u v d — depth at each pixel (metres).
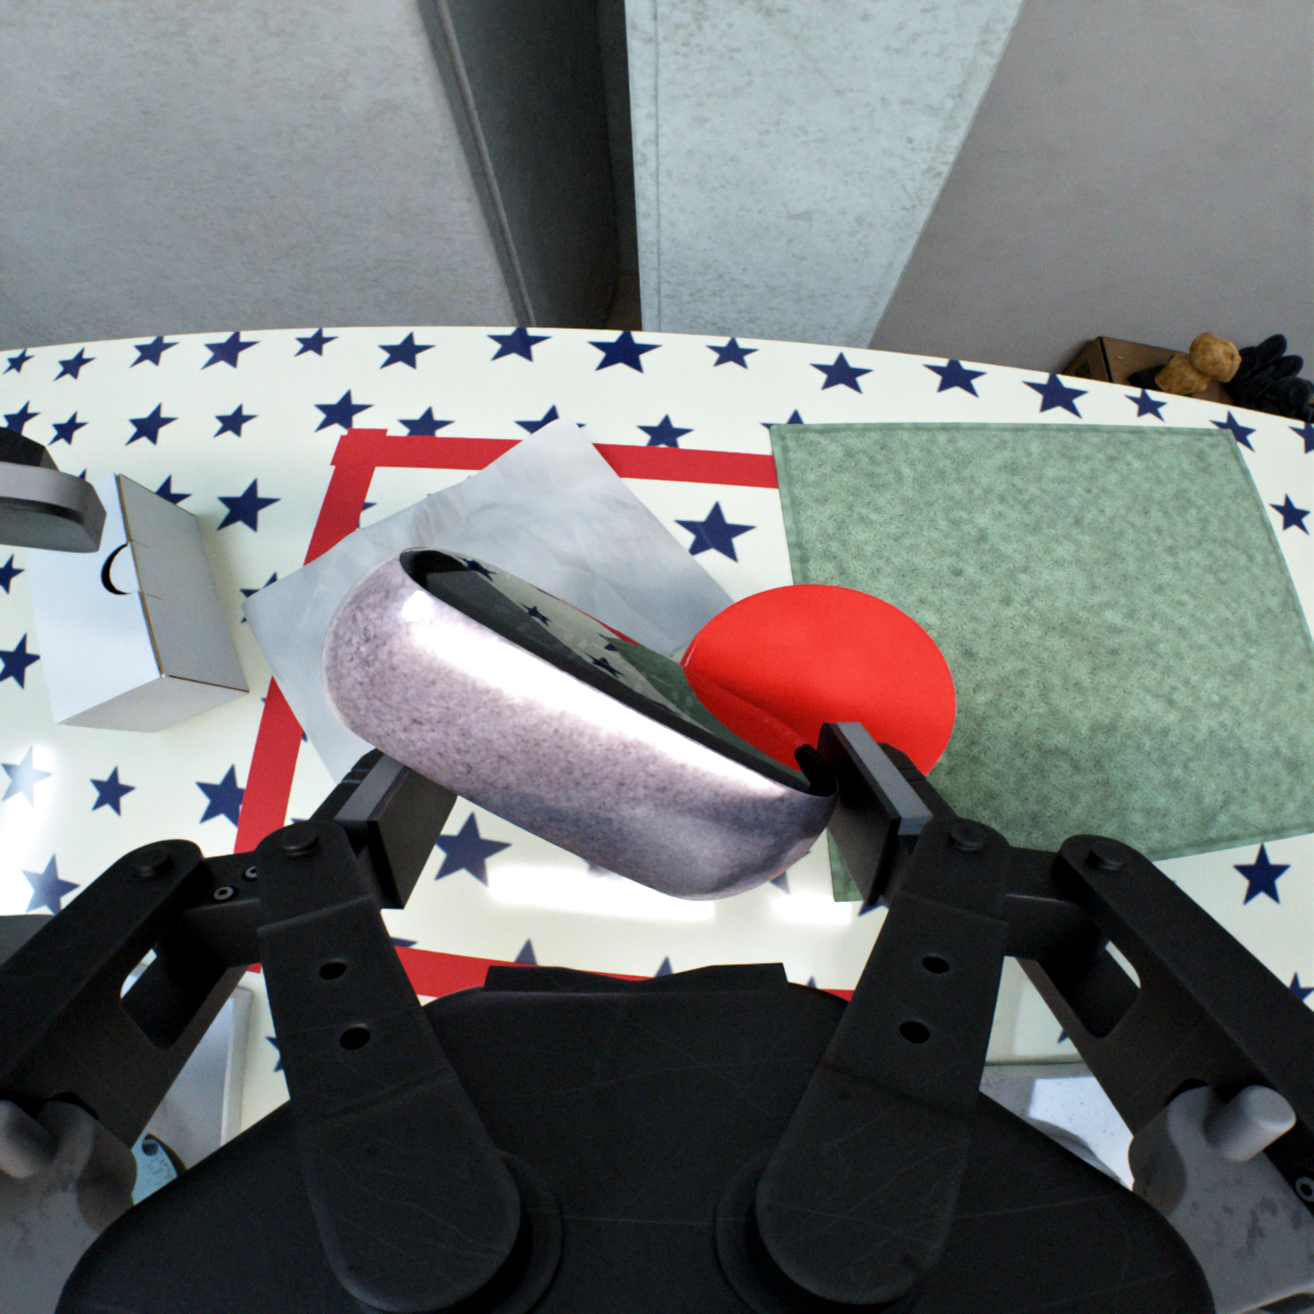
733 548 0.349
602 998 0.055
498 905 0.299
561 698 0.089
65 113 0.372
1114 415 0.373
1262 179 0.497
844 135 0.288
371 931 0.056
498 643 0.088
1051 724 0.315
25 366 0.407
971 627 0.330
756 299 0.434
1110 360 0.769
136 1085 0.053
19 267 0.561
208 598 0.335
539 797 0.094
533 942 0.294
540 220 0.692
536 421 0.374
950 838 0.078
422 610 0.088
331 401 0.383
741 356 0.386
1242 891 0.290
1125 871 0.070
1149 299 0.719
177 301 0.644
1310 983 0.274
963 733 0.315
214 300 0.645
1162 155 0.507
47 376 0.403
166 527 0.323
